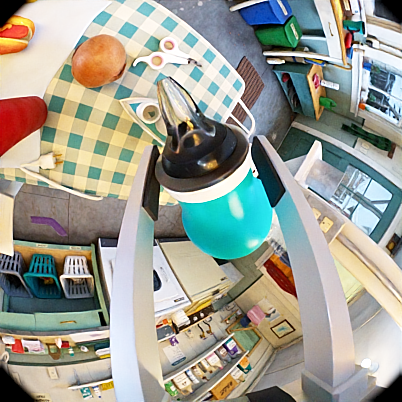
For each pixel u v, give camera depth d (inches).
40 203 29.06
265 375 39.13
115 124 8.07
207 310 67.37
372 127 41.96
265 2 16.73
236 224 2.43
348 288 36.27
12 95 2.50
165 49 6.38
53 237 36.65
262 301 76.38
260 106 57.96
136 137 9.46
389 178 37.11
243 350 54.50
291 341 53.56
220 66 9.17
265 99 56.87
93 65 3.69
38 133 4.98
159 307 39.21
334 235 9.92
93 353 26.49
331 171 13.26
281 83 53.64
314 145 13.37
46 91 4.06
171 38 6.00
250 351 54.53
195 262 67.37
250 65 42.02
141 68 6.72
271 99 58.70
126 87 7.02
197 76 8.94
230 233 2.51
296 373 27.17
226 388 28.42
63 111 5.48
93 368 21.08
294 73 41.24
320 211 11.20
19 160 4.69
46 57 2.79
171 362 38.66
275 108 63.82
